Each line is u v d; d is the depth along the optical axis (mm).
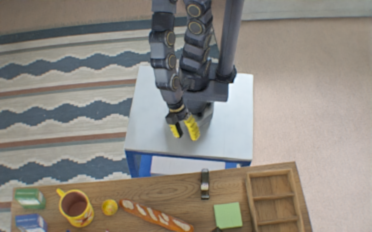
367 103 2393
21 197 1150
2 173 2085
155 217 1208
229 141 1469
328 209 2030
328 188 2093
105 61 2504
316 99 2397
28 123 2255
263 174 1292
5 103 2324
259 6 2589
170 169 1782
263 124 2296
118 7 2769
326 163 2172
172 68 997
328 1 2604
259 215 1237
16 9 2759
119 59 2515
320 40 2655
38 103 2329
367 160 2185
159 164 1793
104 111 2311
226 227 1212
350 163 2174
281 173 1301
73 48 2557
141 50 2557
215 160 1464
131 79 2434
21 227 1118
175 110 1062
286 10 2644
